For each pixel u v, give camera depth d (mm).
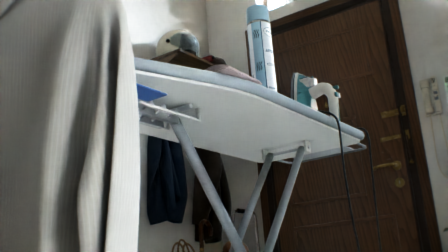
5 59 700
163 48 3447
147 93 1016
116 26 610
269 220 3546
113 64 597
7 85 688
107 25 611
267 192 3591
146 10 3608
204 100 1210
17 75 681
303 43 3644
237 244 1338
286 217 3484
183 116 1207
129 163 557
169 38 3442
